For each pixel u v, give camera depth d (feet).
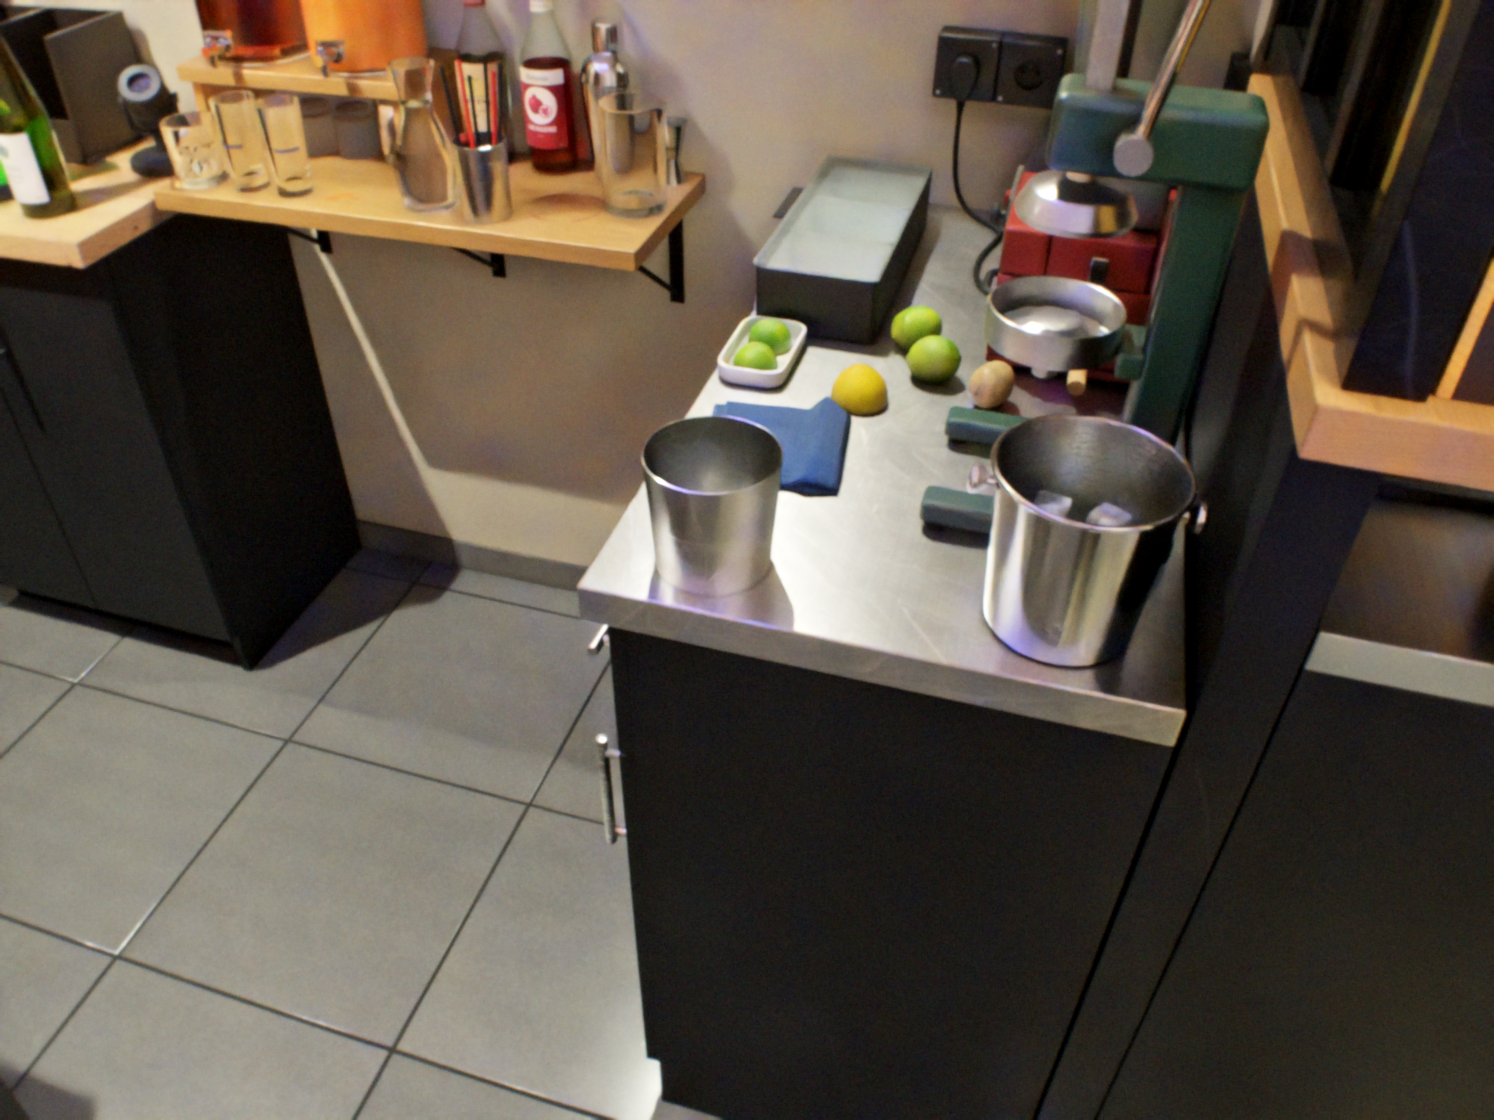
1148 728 2.893
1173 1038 3.659
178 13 5.933
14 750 6.538
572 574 7.596
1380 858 2.931
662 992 4.421
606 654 7.232
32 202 5.288
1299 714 2.728
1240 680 2.719
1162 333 3.039
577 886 5.887
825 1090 4.528
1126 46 4.019
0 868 5.898
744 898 3.868
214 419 6.307
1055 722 2.978
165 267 5.723
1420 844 2.863
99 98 5.896
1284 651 2.632
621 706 3.452
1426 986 3.174
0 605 7.492
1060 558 2.714
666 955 4.243
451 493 7.505
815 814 3.486
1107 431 2.977
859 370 3.871
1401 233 2.014
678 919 4.067
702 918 4.018
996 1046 3.981
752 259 5.859
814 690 3.160
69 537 6.684
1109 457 3.011
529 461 7.138
